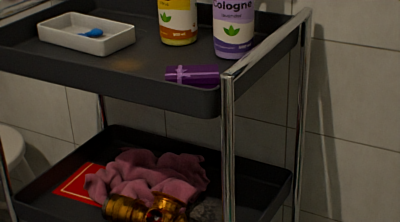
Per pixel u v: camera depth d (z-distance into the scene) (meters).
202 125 1.273
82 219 1.116
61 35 1.021
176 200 1.011
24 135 1.615
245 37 0.936
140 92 0.814
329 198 1.189
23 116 1.579
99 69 0.832
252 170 1.211
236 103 1.200
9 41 1.025
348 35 1.014
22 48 1.035
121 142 1.369
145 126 1.362
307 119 1.132
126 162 1.186
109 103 1.389
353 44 1.016
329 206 1.199
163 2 0.984
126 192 1.102
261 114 1.181
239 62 0.772
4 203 1.641
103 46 0.974
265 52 0.824
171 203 1.012
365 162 1.110
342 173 1.147
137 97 0.822
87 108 1.435
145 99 0.816
